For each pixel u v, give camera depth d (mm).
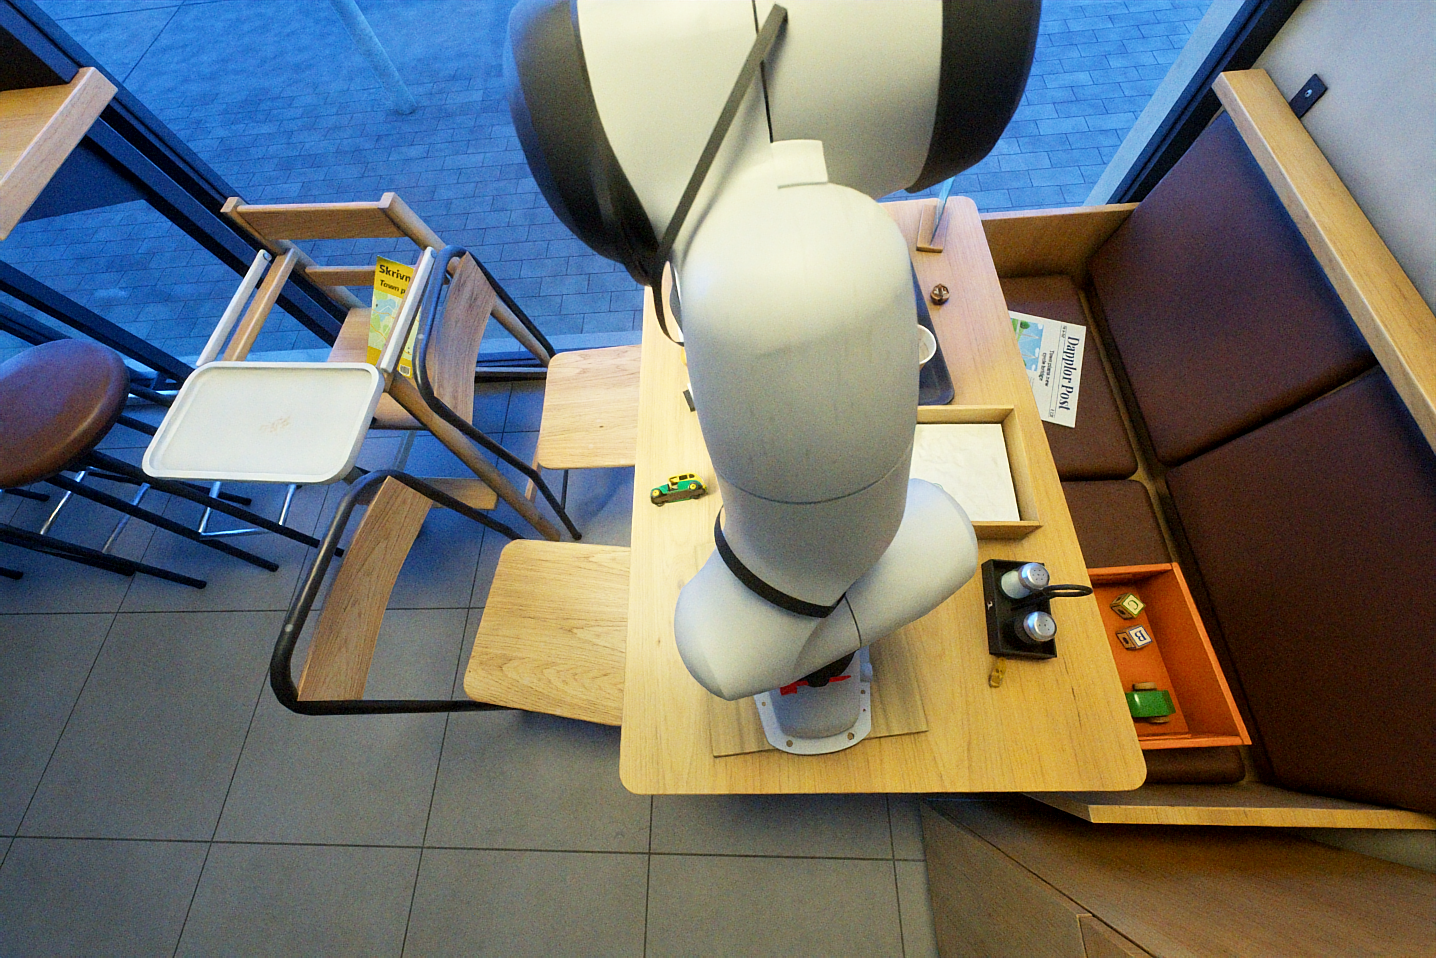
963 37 173
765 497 237
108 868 1350
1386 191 733
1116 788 626
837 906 1187
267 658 1536
